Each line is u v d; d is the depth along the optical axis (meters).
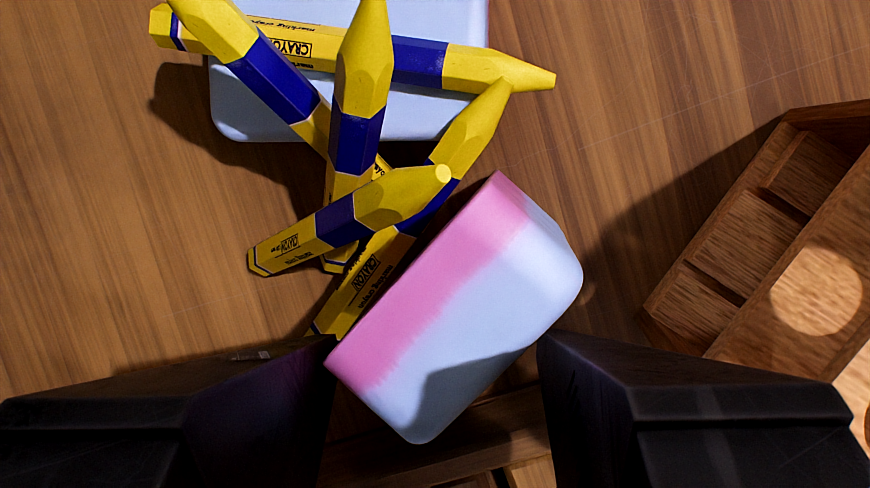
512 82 0.170
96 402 0.079
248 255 0.235
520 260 0.133
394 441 0.218
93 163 0.238
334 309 0.214
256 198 0.232
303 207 0.230
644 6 0.204
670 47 0.205
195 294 0.241
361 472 0.202
